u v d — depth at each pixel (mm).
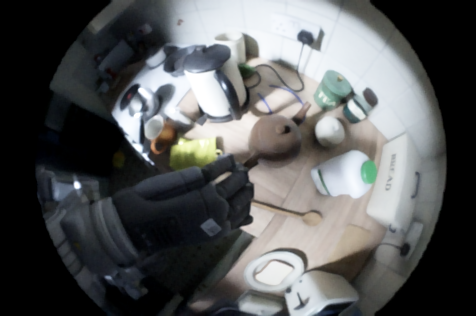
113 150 1593
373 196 324
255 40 395
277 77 455
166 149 452
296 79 446
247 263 361
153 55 465
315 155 396
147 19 310
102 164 1602
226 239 1231
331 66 321
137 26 363
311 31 214
